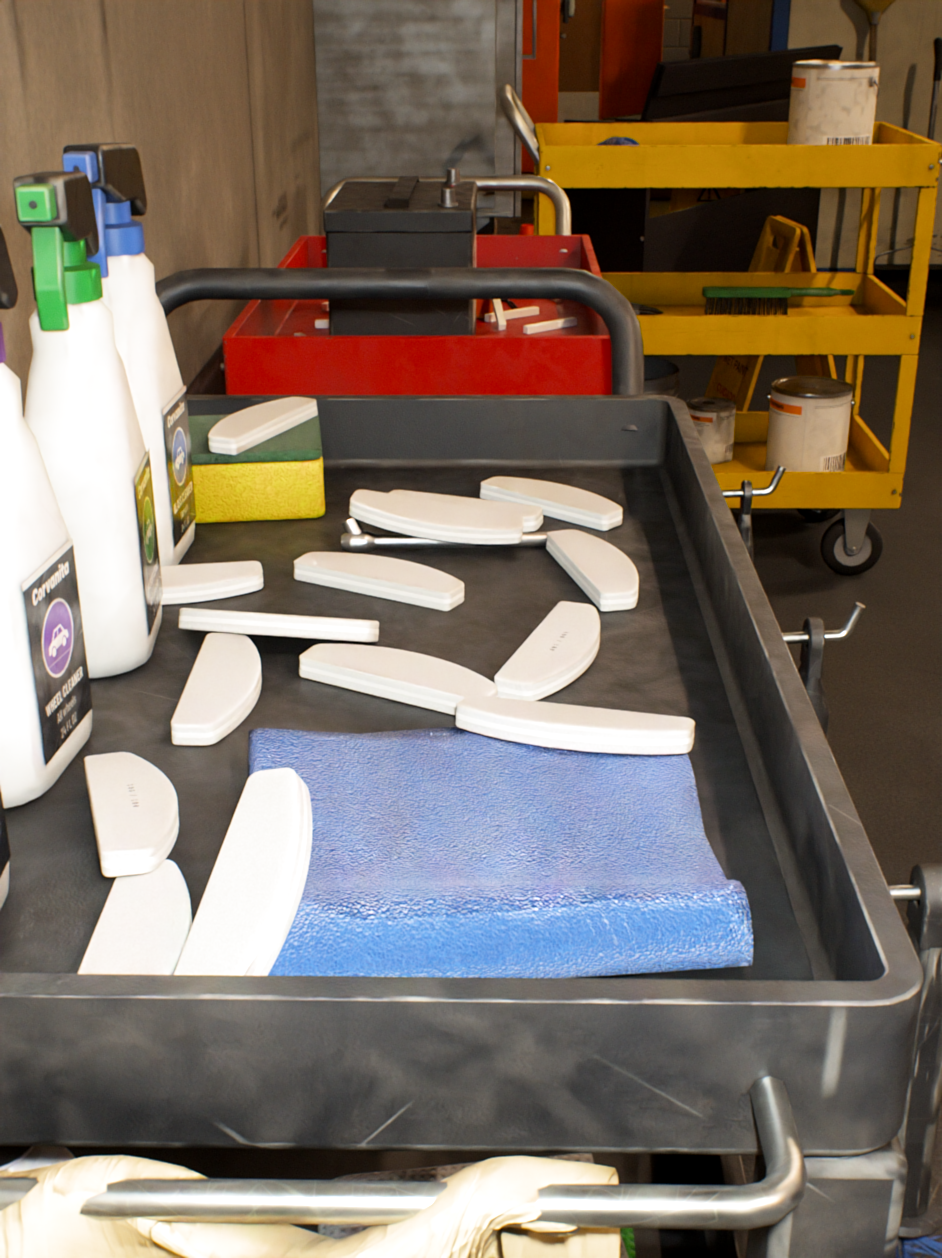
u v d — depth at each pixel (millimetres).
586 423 1138
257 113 2468
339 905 560
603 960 552
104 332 775
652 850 619
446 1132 492
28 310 1280
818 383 3157
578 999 470
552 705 722
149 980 480
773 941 587
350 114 3262
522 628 868
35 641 665
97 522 769
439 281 1159
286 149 2800
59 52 1367
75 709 715
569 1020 473
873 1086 481
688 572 947
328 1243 453
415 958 548
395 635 860
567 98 12076
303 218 3042
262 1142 496
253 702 775
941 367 4776
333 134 3280
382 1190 436
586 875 602
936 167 2758
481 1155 923
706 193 6012
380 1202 434
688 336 2894
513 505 1031
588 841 628
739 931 552
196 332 1984
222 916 547
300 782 582
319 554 947
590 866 610
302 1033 478
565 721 696
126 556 786
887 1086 483
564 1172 448
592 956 551
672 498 1075
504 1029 475
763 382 4616
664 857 614
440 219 1772
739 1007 469
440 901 559
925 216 2794
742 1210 431
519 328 2086
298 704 780
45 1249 431
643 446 1144
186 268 1919
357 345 1731
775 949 582
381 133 3277
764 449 3385
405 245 1787
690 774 678
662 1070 480
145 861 608
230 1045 480
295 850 555
